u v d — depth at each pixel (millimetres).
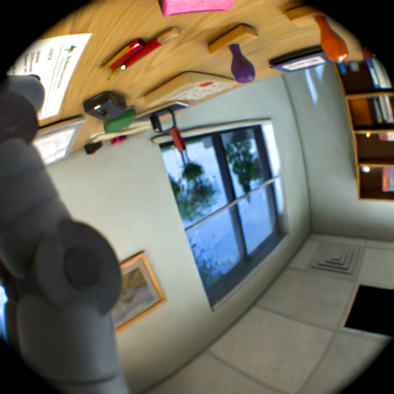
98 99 276
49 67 131
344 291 1387
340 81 1271
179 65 264
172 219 1101
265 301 1668
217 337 1420
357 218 1926
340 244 2011
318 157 2065
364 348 798
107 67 182
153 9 109
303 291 1610
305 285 1671
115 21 110
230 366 1122
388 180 1306
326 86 1610
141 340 996
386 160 1385
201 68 299
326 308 1317
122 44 155
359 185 1614
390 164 1246
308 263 1941
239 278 1577
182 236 1150
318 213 2329
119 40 145
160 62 235
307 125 2001
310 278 1731
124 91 310
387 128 1279
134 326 970
